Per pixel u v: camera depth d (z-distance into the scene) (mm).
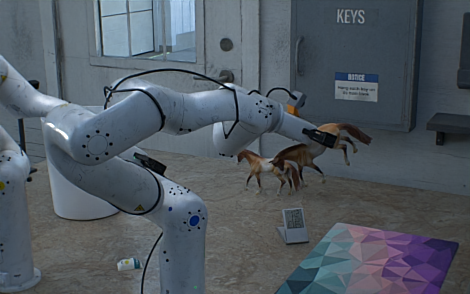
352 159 2661
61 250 1869
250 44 2720
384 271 1722
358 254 1818
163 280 1414
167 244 1377
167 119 1217
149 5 10207
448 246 1861
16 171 1595
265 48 2714
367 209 2137
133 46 9964
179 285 1398
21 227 1633
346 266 1751
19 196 1607
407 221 2040
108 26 9389
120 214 2119
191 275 1398
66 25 3147
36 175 2495
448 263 1761
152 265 1775
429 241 1894
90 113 1181
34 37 3244
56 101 1604
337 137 1602
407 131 2432
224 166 2574
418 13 2340
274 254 1830
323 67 2517
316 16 2481
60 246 1894
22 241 1642
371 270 1728
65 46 3180
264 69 2738
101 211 2077
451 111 2444
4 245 1624
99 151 1153
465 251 1836
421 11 2378
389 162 2596
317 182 2387
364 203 2187
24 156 1697
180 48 10569
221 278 1701
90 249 1873
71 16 3121
